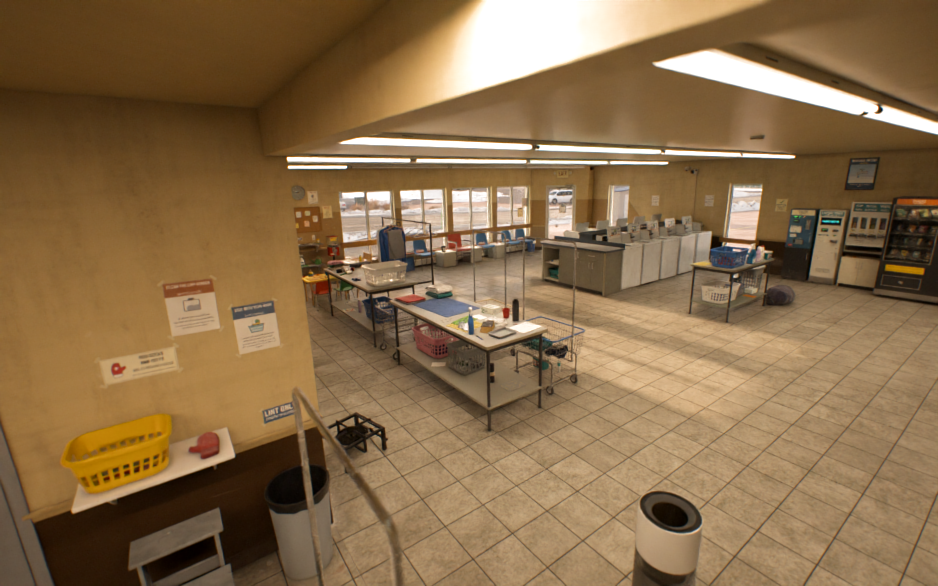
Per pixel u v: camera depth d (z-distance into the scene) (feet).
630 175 41.200
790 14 1.420
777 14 1.417
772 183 31.814
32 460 6.418
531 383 14.337
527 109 8.081
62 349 6.390
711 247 36.142
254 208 7.566
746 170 33.070
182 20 3.406
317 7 3.215
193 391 7.522
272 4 3.144
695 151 20.394
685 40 1.666
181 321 7.222
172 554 7.803
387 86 3.376
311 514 4.785
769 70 4.849
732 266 21.758
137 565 6.809
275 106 6.284
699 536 5.411
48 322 6.244
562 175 44.341
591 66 2.021
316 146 5.899
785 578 8.083
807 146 20.989
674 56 1.885
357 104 3.899
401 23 3.052
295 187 31.372
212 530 7.437
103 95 6.050
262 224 7.689
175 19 3.382
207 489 7.955
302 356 8.557
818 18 1.462
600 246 28.860
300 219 31.988
